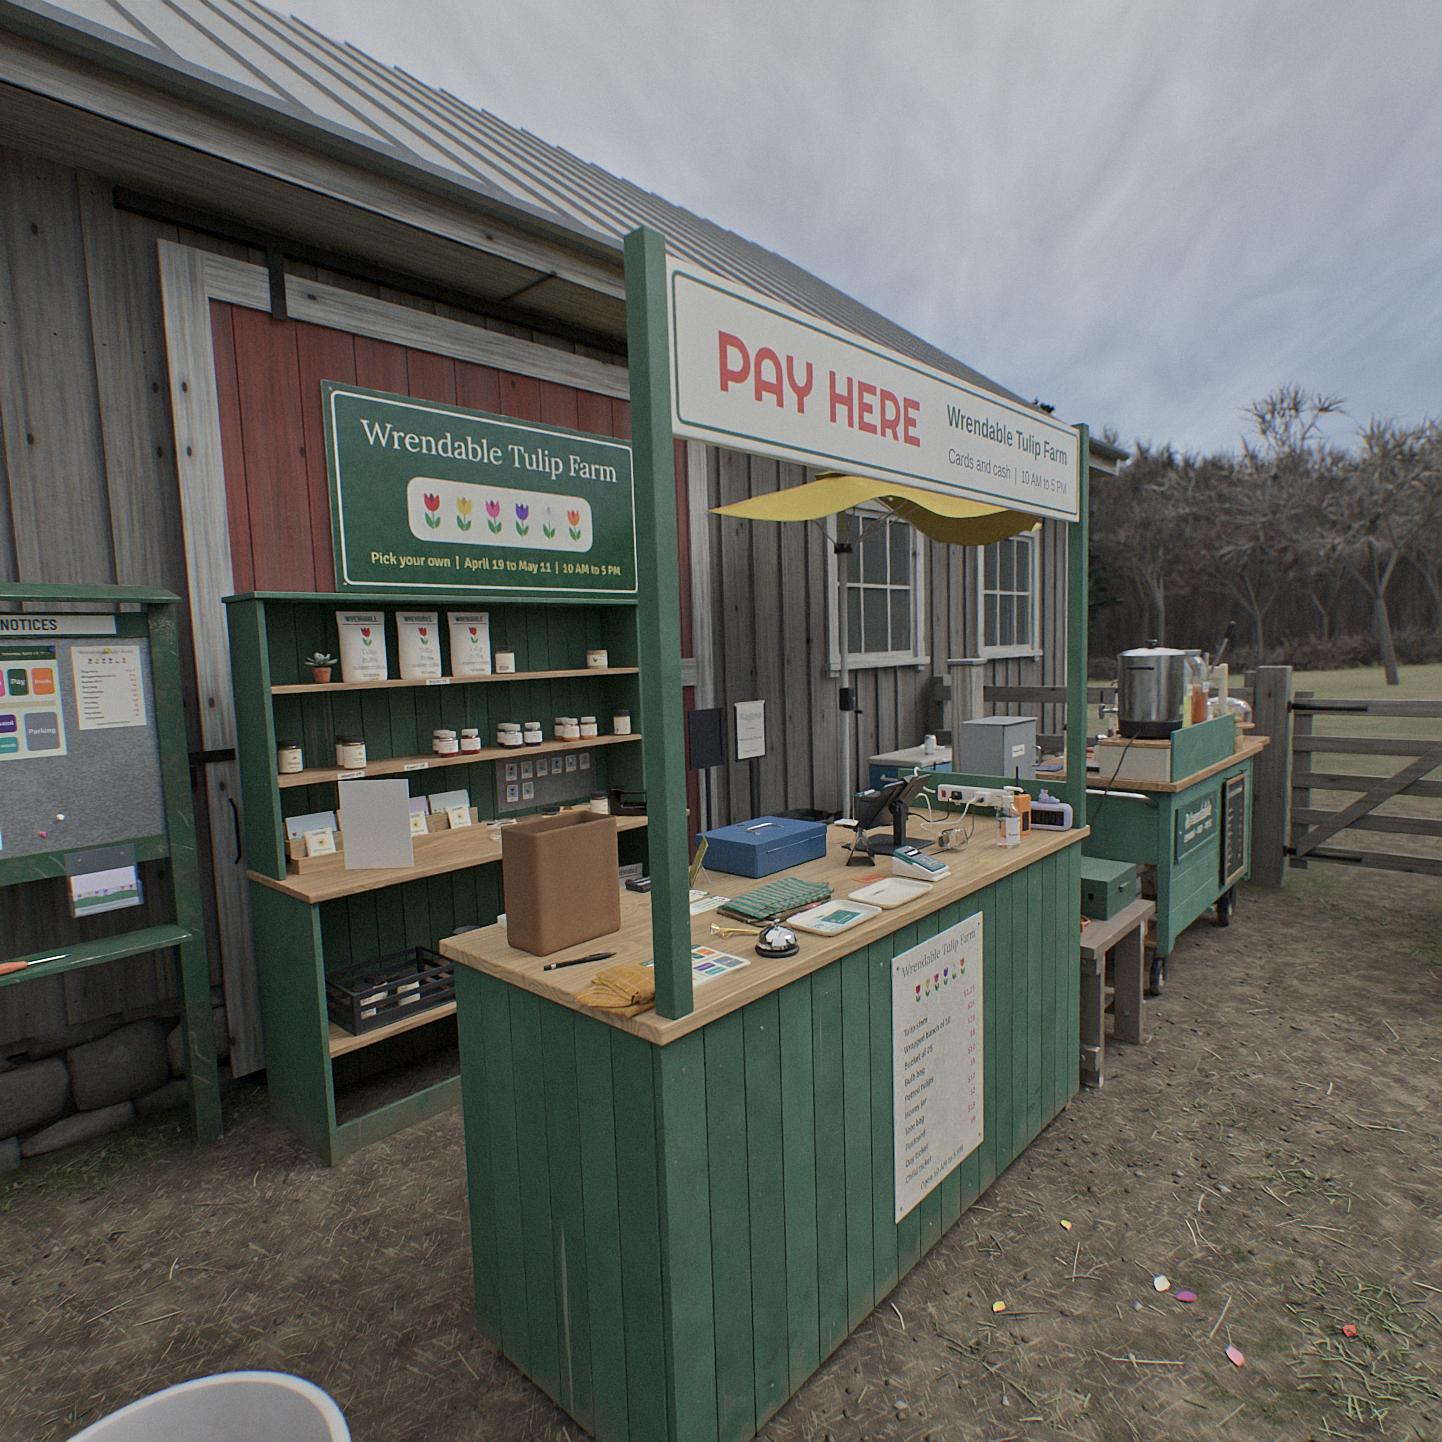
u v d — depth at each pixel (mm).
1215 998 3500
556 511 3861
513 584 3713
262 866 2687
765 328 1457
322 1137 2564
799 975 1585
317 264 3075
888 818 2487
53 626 2352
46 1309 2012
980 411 2034
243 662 2634
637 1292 1452
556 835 1665
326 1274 2097
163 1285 2077
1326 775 4824
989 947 2211
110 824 2477
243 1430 1222
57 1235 2273
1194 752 3532
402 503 3332
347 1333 1911
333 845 2782
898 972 1874
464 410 3509
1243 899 4769
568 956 1654
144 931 2550
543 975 1561
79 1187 2480
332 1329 1924
